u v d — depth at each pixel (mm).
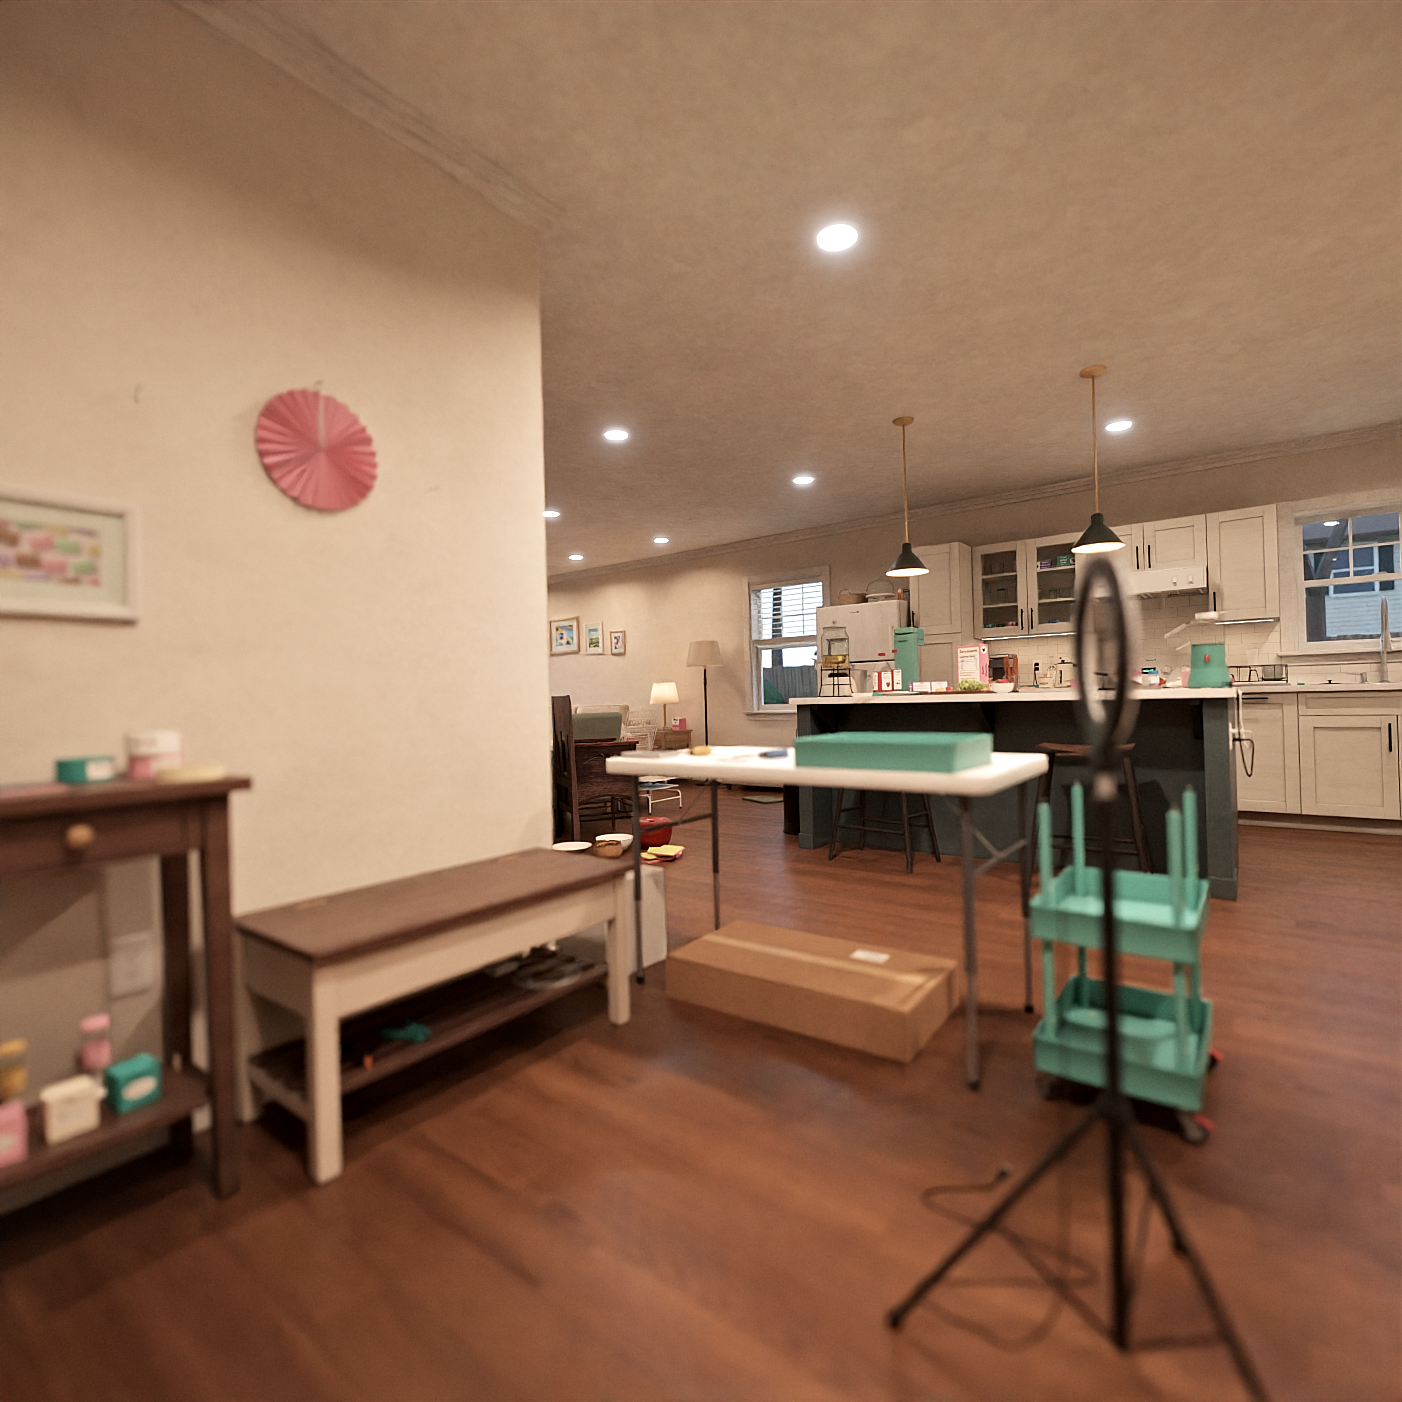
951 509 6494
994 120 2140
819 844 4457
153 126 1606
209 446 1676
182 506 1632
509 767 2319
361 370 1966
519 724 2354
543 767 2428
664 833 4497
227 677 1694
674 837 4894
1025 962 2109
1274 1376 981
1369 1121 1543
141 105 1589
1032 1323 1072
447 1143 1548
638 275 2877
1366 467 4842
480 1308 1124
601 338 3370
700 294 3024
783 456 5098
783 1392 976
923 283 2984
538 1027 2089
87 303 1507
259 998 1664
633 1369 1015
